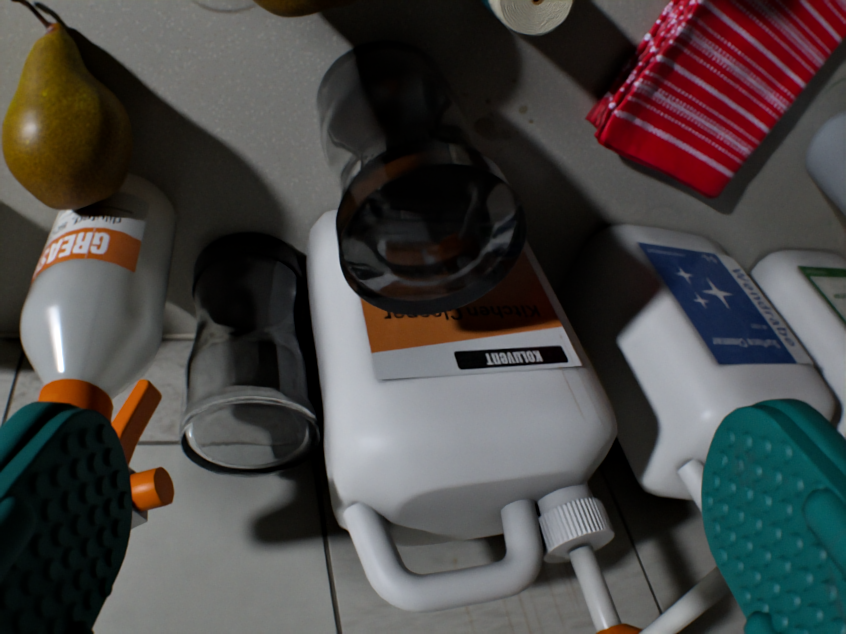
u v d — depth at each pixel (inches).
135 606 12.84
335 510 13.55
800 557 2.40
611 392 18.37
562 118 16.19
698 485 14.91
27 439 2.43
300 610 14.03
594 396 13.27
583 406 12.86
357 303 14.01
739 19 14.13
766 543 2.70
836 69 16.38
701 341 16.01
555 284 21.53
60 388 10.16
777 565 2.54
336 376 12.98
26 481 2.22
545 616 15.45
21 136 10.21
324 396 13.74
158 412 16.97
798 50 15.11
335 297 14.28
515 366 13.25
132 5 11.16
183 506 15.15
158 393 10.76
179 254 16.70
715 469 3.31
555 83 15.27
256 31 12.46
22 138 10.22
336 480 12.61
